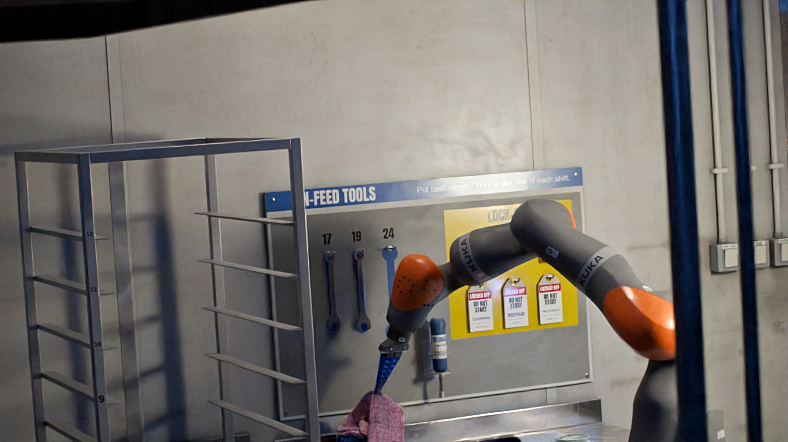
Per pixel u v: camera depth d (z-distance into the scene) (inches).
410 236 225.69
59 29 108.46
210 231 213.10
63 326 211.33
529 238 205.65
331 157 222.35
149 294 214.86
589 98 234.53
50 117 209.93
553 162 233.01
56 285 197.21
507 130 230.57
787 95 245.03
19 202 205.00
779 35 244.45
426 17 226.12
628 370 237.94
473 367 229.34
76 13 110.87
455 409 229.37
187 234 216.26
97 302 182.03
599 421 235.63
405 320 215.37
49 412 211.07
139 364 214.64
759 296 244.70
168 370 216.00
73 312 211.69
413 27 225.56
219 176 217.41
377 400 218.28
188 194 216.13
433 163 227.14
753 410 67.51
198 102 216.17
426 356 226.89
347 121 222.92
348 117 222.94
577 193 233.67
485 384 230.01
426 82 226.43
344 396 223.34
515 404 232.31
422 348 226.79
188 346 216.77
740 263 67.33
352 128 223.18
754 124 243.49
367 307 224.01
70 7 110.73
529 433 231.32
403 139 225.60
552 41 232.38
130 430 211.13
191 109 215.89
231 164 217.88
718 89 241.32
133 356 210.95
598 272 203.43
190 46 215.57
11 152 208.46
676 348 66.48
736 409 244.06
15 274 209.11
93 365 182.24
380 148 224.57
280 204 219.56
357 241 223.24
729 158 242.28
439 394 225.85
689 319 66.14
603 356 236.56
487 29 229.11
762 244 242.15
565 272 205.61
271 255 219.39
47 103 209.74
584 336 234.75
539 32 231.69
